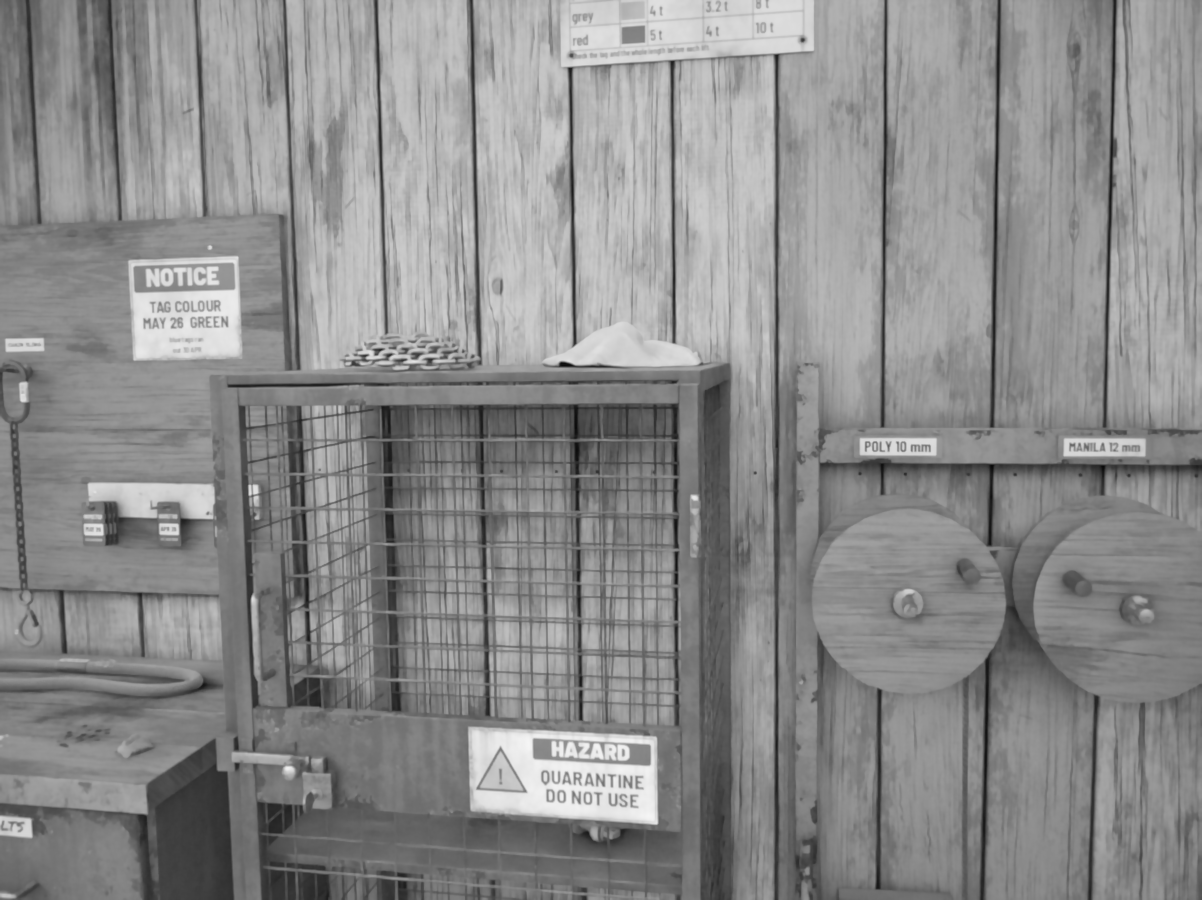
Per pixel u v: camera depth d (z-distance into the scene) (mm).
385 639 2096
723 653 1973
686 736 1409
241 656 1520
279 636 1503
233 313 2110
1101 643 1650
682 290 1977
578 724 1440
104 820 1606
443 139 2035
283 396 1472
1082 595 1578
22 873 1642
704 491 1571
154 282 2136
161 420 2161
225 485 1526
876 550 1701
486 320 2051
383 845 1624
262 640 1509
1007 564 1855
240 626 1516
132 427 2175
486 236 2036
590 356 1617
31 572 2251
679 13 1929
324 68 2066
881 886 2009
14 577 2260
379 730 1491
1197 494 1843
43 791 1602
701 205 1956
